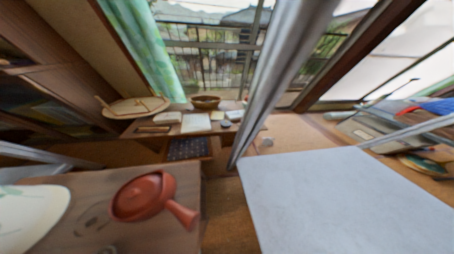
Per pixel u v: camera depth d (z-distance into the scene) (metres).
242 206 0.540
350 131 1.016
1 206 0.154
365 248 0.311
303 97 1.239
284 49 0.097
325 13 0.079
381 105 0.962
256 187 0.439
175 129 0.576
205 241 0.438
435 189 0.646
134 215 0.163
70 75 0.523
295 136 1.006
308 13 0.078
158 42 0.612
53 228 0.192
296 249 0.305
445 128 0.635
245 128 0.220
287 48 0.096
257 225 0.343
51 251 0.171
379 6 0.651
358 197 0.422
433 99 0.851
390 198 0.423
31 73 0.407
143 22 0.526
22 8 0.401
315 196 0.419
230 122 0.611
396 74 1.136
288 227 0.342
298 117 1.302
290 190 0.434
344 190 0.442
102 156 0.749
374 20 0.679
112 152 0.780
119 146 0.829
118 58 0.629
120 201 0.173
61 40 0.503
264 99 0.151
